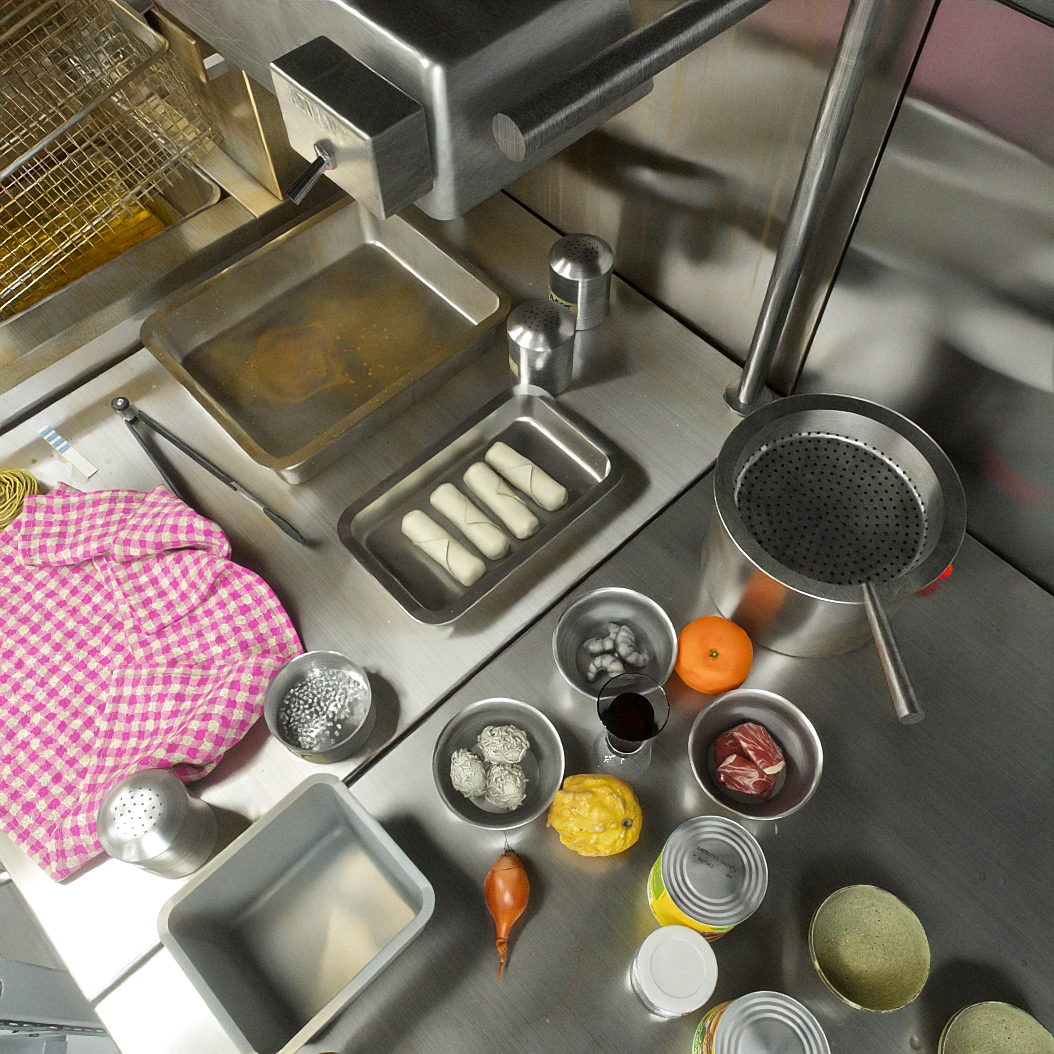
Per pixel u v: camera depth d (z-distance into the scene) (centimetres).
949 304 77.1
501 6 46.7
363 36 47.2
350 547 87.5
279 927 74.5
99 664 85.9
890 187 74.5
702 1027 68.6
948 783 79.7
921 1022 70.8
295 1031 70.7
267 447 97.8
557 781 77.1
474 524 90.4
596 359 103.5
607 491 90.2
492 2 46.9
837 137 70.8
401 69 46.3
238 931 74.4
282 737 82.3
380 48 46.7
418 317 106.5
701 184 90.1
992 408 80.4
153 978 73.2
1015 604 87.9
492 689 84.6
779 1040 61.6
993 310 74.3
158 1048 70.8
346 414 99.8
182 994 72.6
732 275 94.9
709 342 124.2
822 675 84.7
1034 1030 67.2
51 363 98.8
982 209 69.7
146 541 87.4
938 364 81.9
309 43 46.3
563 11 48.0
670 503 94.8
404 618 88.2
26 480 94.4
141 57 105.9
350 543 87.8
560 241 100.8
